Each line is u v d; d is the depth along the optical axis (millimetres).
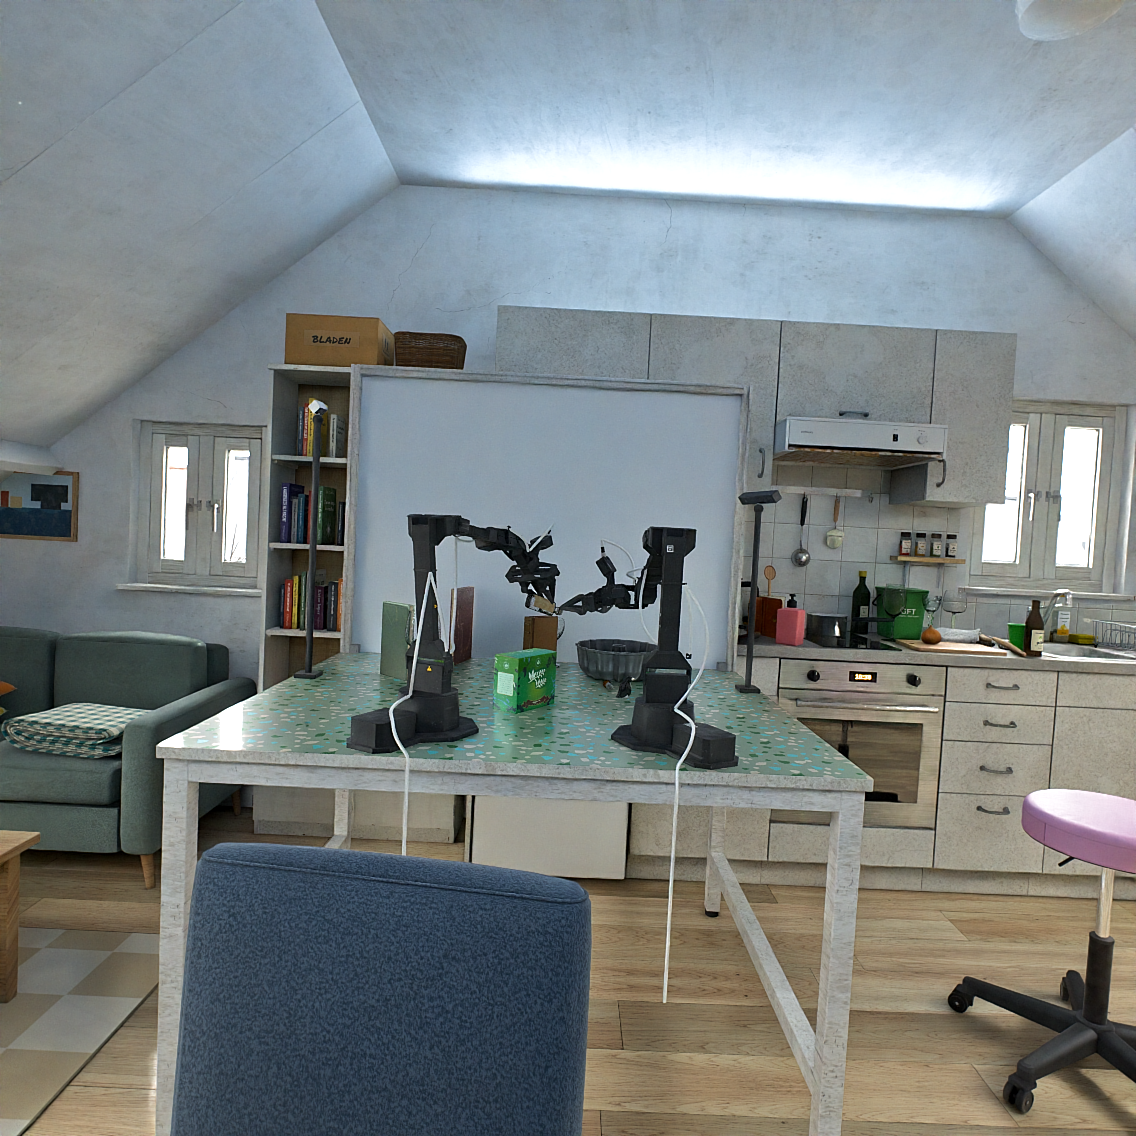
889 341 2794
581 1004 669
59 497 3111
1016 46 2057
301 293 3095
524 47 2173
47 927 2173
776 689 2593
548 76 2305
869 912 2525
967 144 2560
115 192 2159
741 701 1967
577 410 2419
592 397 2418
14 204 1976
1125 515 3182
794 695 2597
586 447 2424
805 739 1603
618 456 2427
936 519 3146
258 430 3176
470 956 669
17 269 2175
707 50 2145
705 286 3106
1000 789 2614
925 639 2724
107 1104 1529
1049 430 3202
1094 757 2612
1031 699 2602
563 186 3024
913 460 2808
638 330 2785
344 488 3118
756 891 2639
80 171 2019
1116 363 3132
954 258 3109
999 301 3118
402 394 2411
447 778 1343
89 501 3124
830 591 3155
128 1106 1527
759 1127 1559
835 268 3107
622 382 2394
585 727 1611
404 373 2378
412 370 2379
